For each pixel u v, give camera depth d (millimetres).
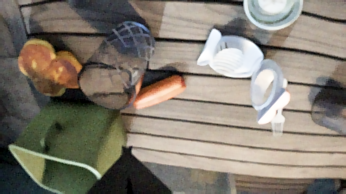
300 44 382
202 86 483
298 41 379
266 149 598
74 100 575
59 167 620
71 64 450
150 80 495
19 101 1850
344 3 313
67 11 410
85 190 575
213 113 535
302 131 529
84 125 502
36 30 448
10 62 1537
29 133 476
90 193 95
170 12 384
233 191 1006
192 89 493
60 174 605
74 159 427
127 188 112
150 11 388
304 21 351
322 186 2065
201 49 423
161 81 470
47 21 430
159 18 394
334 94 439
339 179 941
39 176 570
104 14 405
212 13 374
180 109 544
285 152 592
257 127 543
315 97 454
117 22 412
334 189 2085
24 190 2246
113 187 102
